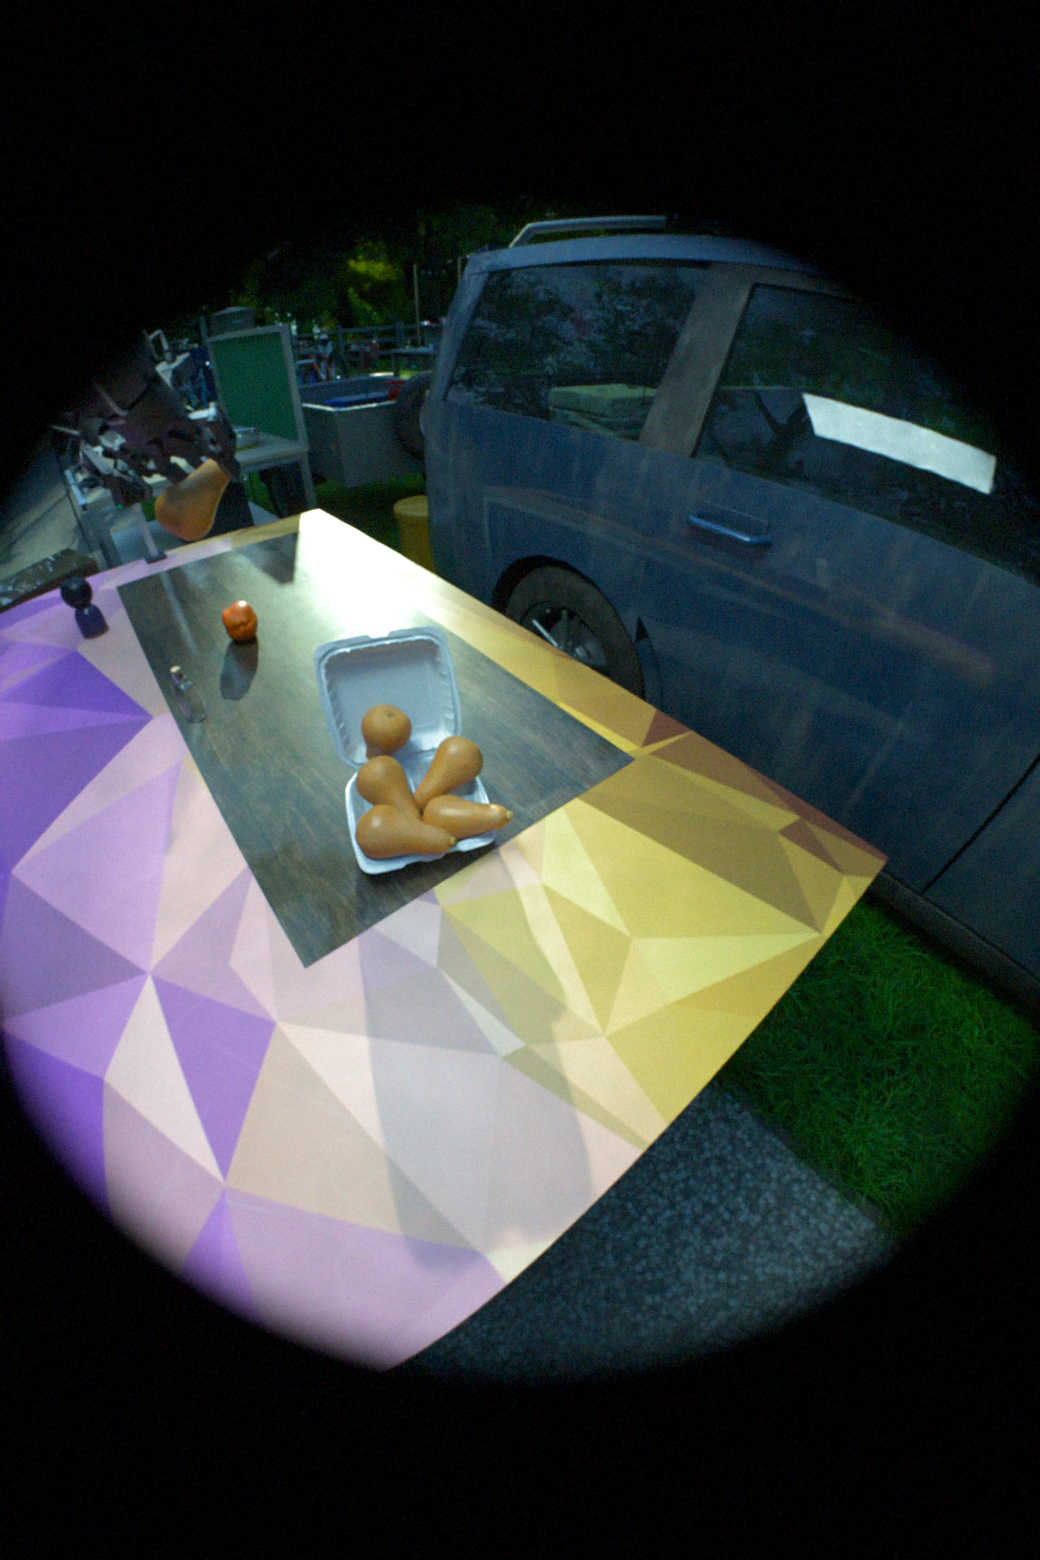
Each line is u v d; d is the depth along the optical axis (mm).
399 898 638
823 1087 1076
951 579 799
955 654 836
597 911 631
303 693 936
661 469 1121
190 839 695
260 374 2451
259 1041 511
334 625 1116
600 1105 480
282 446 2433
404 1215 411
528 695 944
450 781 698
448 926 613
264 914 617
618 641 1470
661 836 716
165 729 862
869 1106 1061
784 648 1084
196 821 718
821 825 735
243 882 649
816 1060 1133
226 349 2626
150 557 1403
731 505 1038
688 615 1228
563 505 1358
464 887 652
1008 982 1033
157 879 646
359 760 749
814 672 1056
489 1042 521
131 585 1293
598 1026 534
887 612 897
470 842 661
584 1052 515
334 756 818
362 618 1138
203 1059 494
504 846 699
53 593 1290
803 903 642
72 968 551
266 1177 424
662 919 625
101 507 1972
